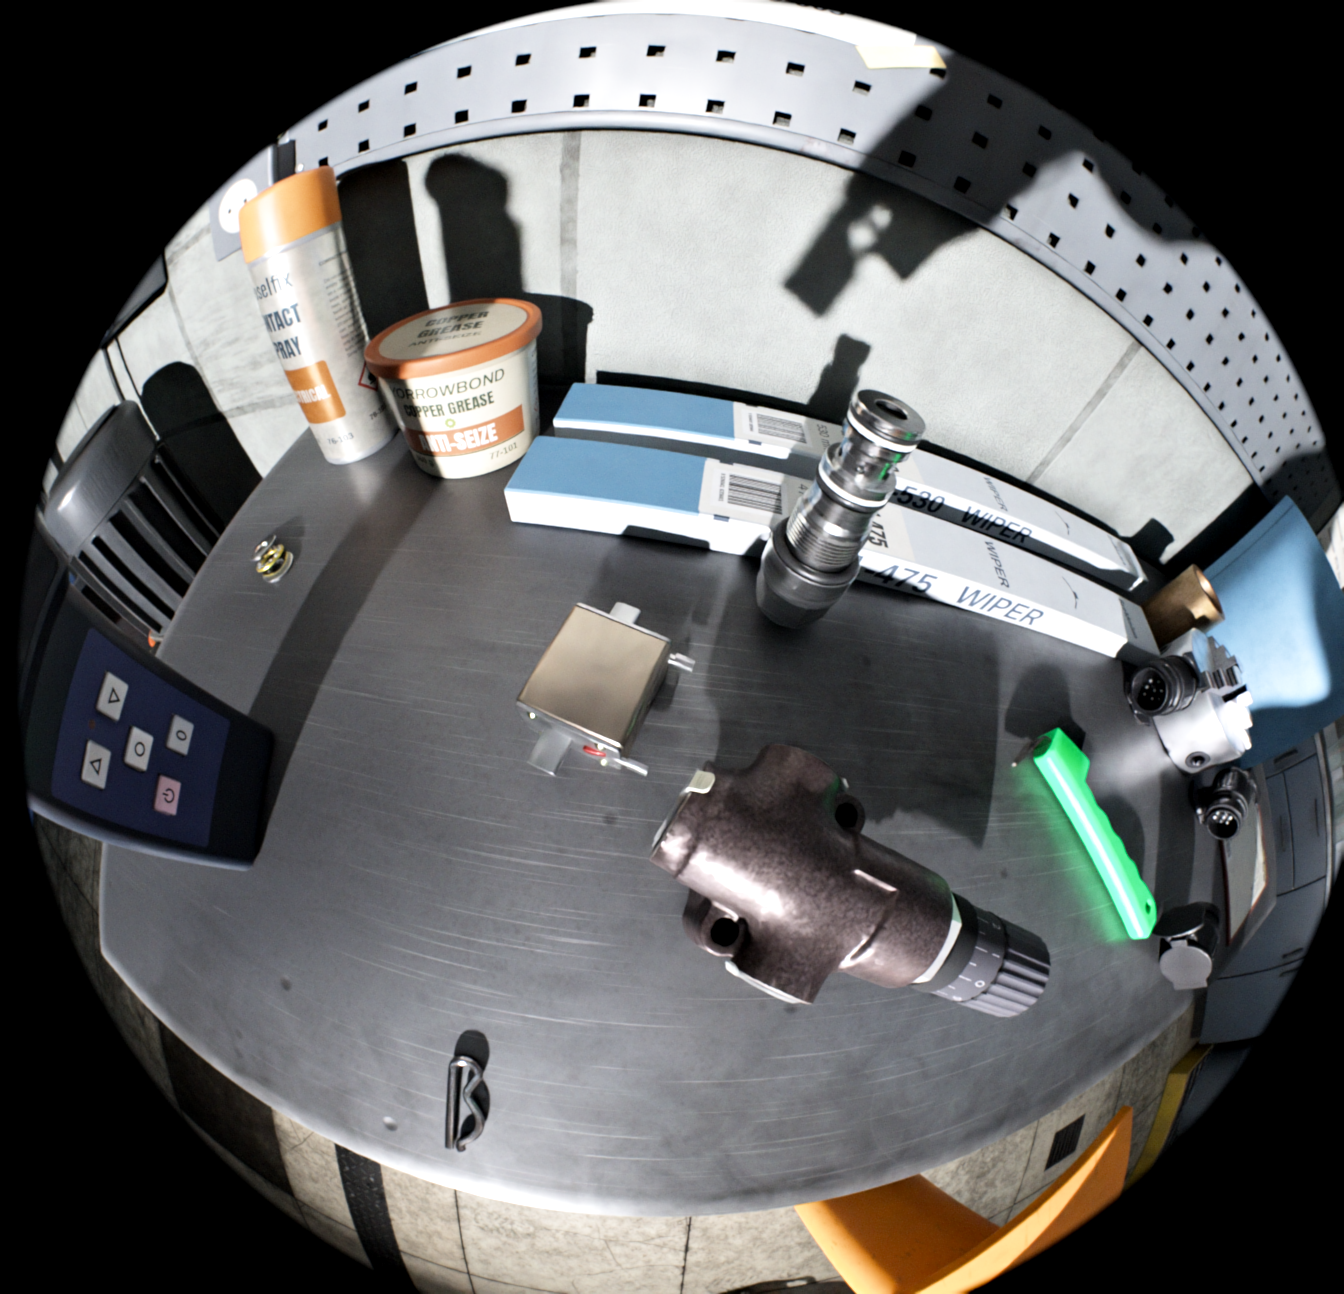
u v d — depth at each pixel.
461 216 0.165
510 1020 0.120
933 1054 0.128
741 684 0.196
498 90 0.079
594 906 0.146
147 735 0.071
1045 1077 0.118
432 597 0.193
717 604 0.215
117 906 0.076
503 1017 0.120
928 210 0.150
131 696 0.065
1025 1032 0.132
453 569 0.202
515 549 0.213
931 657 0.222
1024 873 0.171
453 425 0.197
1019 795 0.191
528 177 0.149
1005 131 0.071
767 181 0.155
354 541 0.202
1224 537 0.283
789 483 0.232
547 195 0.163
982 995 0.102
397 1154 0.079
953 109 0.072
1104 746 0.216
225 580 0.177
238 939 0.103
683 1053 0.124
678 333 0.260
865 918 0.106
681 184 0.161
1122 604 0.258
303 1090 0.081
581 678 0.155
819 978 0.103
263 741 0.137
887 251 0.184
